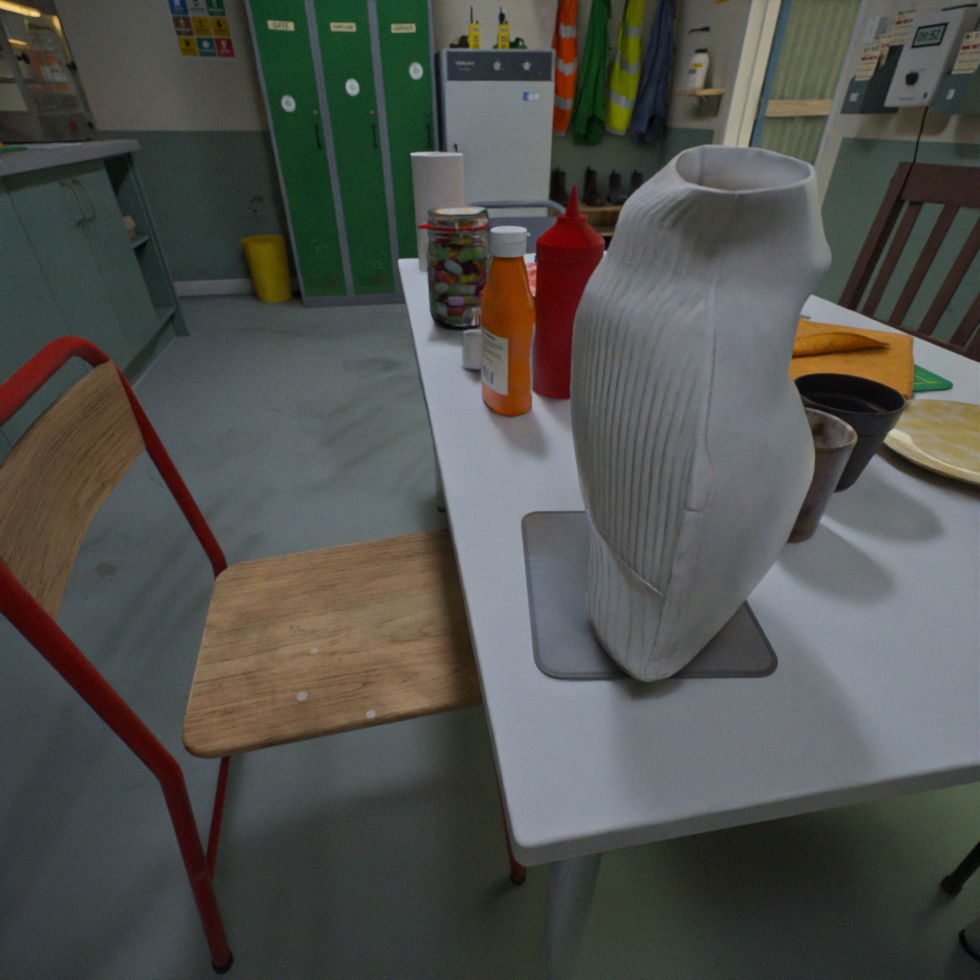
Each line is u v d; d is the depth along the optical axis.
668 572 0.282
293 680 0.709
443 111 3.173
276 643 0.758
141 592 1.490
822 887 0.925
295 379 2.656
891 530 0.508
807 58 3.857
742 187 0.310
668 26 3.369
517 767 0.327
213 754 0.635
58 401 0.597
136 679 1.264
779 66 3.851
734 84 3.016
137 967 0.846
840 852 0.968
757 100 3.068
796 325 0.272
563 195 3.713
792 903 0.907
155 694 1.231
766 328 0.254
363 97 3.048
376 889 0.923
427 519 1.747
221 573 0.874
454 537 0.504
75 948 0.866
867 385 0.556
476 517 0.526
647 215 0.264
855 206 2.331
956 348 1.316
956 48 1.797
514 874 0.911
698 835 0.989
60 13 3.012
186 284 3.794
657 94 3.530
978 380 0.779
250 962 0.848
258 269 3.584
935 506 0.538
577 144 3.694
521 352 0.652
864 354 0.848
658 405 0.266
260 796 1.048
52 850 0.978
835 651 0.396
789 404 0.278
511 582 0.454
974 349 1.277
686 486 0.261
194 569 1.563
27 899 0.920
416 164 1.193
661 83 3.500
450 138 3.151
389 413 2.357
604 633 0.373
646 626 0.312
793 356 0.844
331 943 0.866
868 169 2.256
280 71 2.932
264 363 2.823
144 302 2.632
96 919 0.896
